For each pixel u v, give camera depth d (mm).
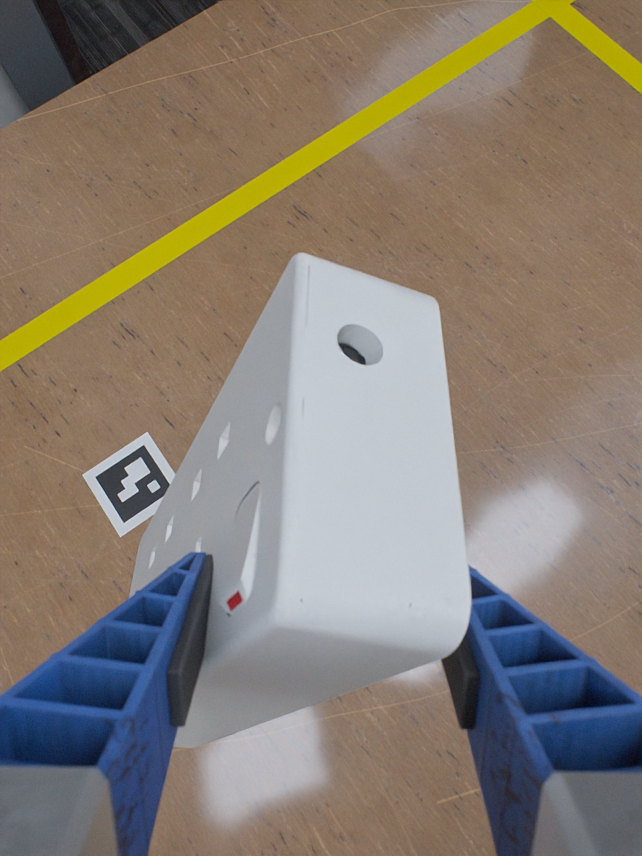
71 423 461
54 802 55
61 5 1657
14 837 52
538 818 60
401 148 523
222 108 543
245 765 390
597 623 407
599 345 464
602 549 420
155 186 521
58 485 448
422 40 557
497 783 77
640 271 481
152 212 514
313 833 377
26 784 57
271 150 528
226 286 491
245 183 519
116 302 490
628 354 461
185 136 535
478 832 374
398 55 553
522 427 448
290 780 386
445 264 489
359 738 392
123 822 67
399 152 522
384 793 382
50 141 539
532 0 566
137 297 491
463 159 518
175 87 552
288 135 532
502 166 514
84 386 470
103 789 58
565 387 455
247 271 494
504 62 546
